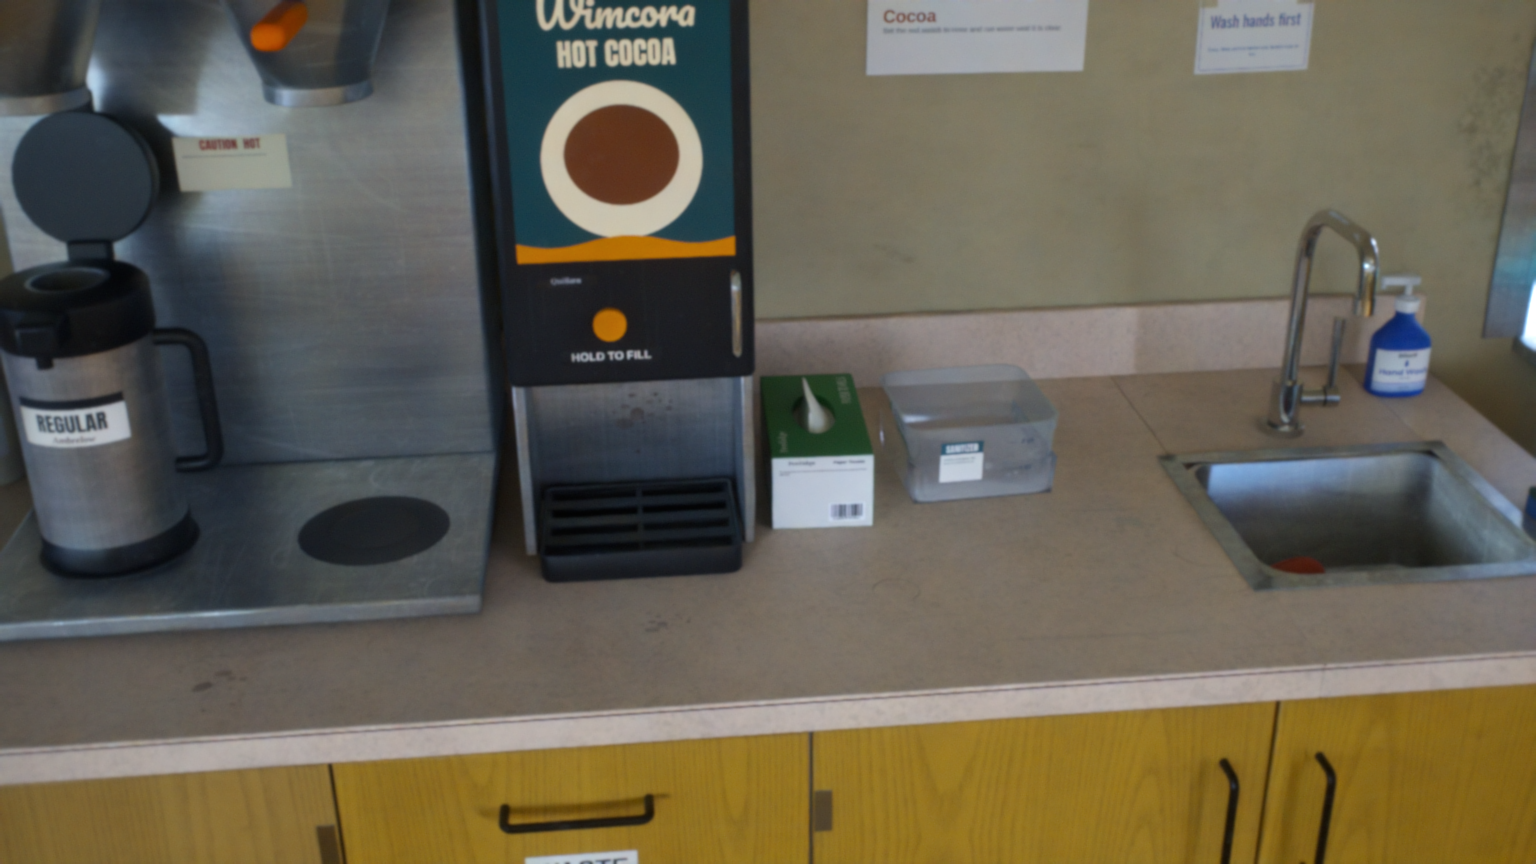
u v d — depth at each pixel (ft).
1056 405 7.098
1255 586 5.637
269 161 5.888
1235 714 5.344
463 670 5.221
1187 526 6.065
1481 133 7.161
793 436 6.121
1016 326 7.244
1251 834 5.561
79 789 5.026
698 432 6.160
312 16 4.875
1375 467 6.620
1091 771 5.382
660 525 6.086
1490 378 7.673
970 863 5.492
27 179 5.550
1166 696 5.190
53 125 5.515
